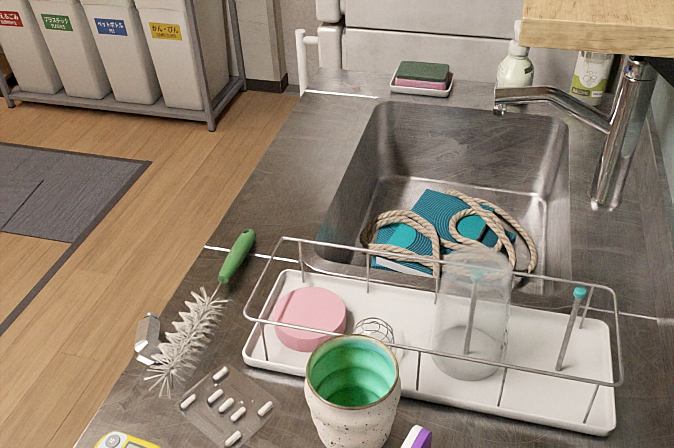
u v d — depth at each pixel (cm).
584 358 71.2
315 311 75.0
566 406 66.5
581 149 104.2
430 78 118.2
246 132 276.1
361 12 128.5
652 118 96.0
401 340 74.0
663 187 82.6
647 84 80.3
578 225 89.3
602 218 90.7
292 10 285.5
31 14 270.4
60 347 185.7
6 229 228.2
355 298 79.4
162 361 72.1
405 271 100.0
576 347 72.4
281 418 66.9
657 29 39.1
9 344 187.2
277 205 95.3
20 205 238.3
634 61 79.3
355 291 80.4
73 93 290.1
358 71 129.0
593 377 69.2
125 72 274.4
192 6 243.0
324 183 99.3
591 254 84.9
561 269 90.0
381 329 75.4
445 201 111.7
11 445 161.3
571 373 69.7
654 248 81.1
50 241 223.2
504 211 117.1
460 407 66.7
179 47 258.8
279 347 73.8
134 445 62.6
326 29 133.1
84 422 165.9
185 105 277.8
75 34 267.8
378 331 73.5
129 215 233.3
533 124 114.5
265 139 271.2
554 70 125.7
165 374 67.2
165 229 226.4
